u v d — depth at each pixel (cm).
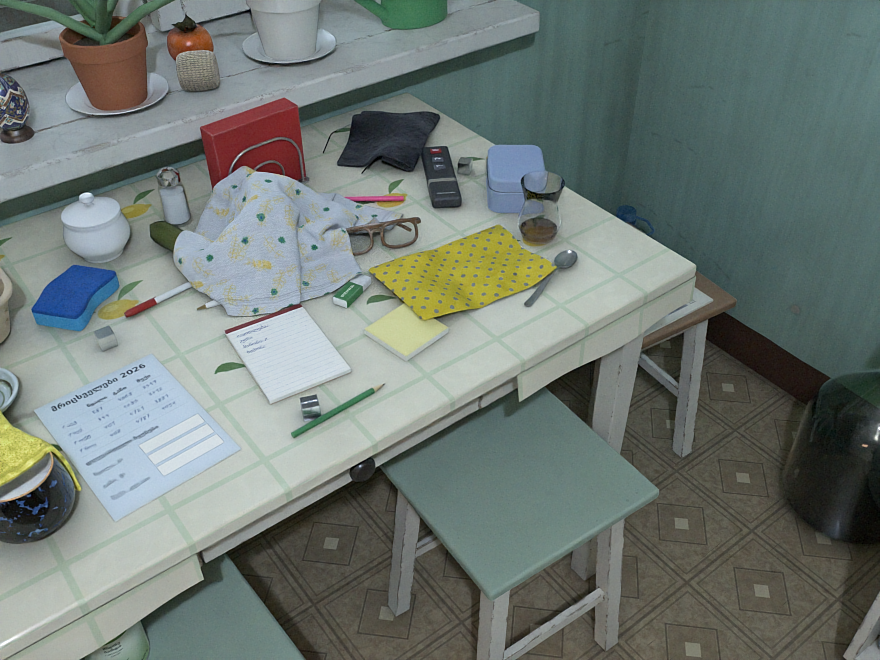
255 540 177.1
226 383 104.0
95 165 124.9
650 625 162.4
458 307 112.9
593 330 113.6
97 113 127.8
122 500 90.5
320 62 145.4
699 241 212.6
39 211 133.7
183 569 88.0
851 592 167.6
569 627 162.2
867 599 166.5
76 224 117.6
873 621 139.8
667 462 192.6
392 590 160.6
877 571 171.2
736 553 174.4
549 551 122.6
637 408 205.3
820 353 196.7
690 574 170.8
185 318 113.2
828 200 179.4
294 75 141.5
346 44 151.1
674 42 194.7
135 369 105.7
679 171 208.7
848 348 190.0
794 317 198.5
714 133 195.9
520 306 115.0
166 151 141.5
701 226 210.1
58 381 104.3
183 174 141.1
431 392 102.7
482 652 135.0
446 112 174.9
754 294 205.3
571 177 211.1
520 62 180.4
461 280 119.0
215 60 135.3
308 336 109.5
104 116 130.6
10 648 79.0
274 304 114.7
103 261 122.4
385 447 98.6
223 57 147.0
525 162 132.5
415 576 170.6
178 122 129.5
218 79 136.2
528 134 193.5
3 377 102.3
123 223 121.4
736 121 189.8
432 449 137.1
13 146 123.6
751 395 208.6
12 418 99.6
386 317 112.1
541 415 142.7
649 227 224.5
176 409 100.5
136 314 113.9
